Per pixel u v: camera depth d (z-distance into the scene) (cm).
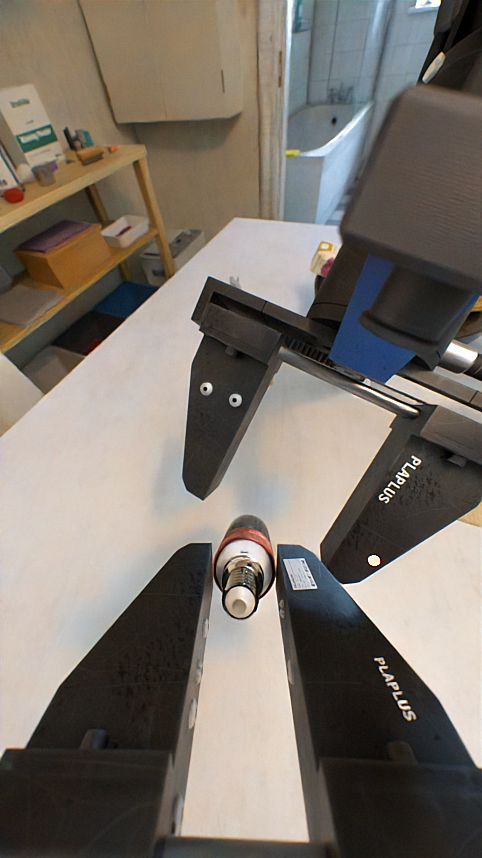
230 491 35.4
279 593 11.6
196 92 102.8
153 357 51.3
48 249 89.0
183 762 6.7
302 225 75.6
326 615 9.0
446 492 10.7
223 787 21.8
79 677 7.3
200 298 12.2
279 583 11.6
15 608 30.3
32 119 88.3
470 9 9.3
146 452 39.9
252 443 39.0
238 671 25.6
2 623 29.7
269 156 118.4
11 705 25.8
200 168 134.3
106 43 103.1
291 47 226.1
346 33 239.4
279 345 11.7
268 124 110.6
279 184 128.5
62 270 93.7
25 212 74.9
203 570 10.9
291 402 42.3
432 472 10.7
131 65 104.9
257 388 12.1
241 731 23.4
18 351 119.2
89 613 29.4
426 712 6.6
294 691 8.1
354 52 245.1
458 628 25.8
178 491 36.1
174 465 38.3
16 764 5.3
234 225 79.9
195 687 8.3
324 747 6.0
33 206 76.1
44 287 99.0
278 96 104.9
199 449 13.1
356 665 7.6
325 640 8.2
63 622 29.1
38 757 5.4
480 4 8.8
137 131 133.8
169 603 9.5
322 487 34.5
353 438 37.9
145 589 10.1
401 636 25.8
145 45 99.0
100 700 6.8
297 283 60.2
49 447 42.1
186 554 11.8
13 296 95.0
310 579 10.4
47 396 48.3
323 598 9.6
